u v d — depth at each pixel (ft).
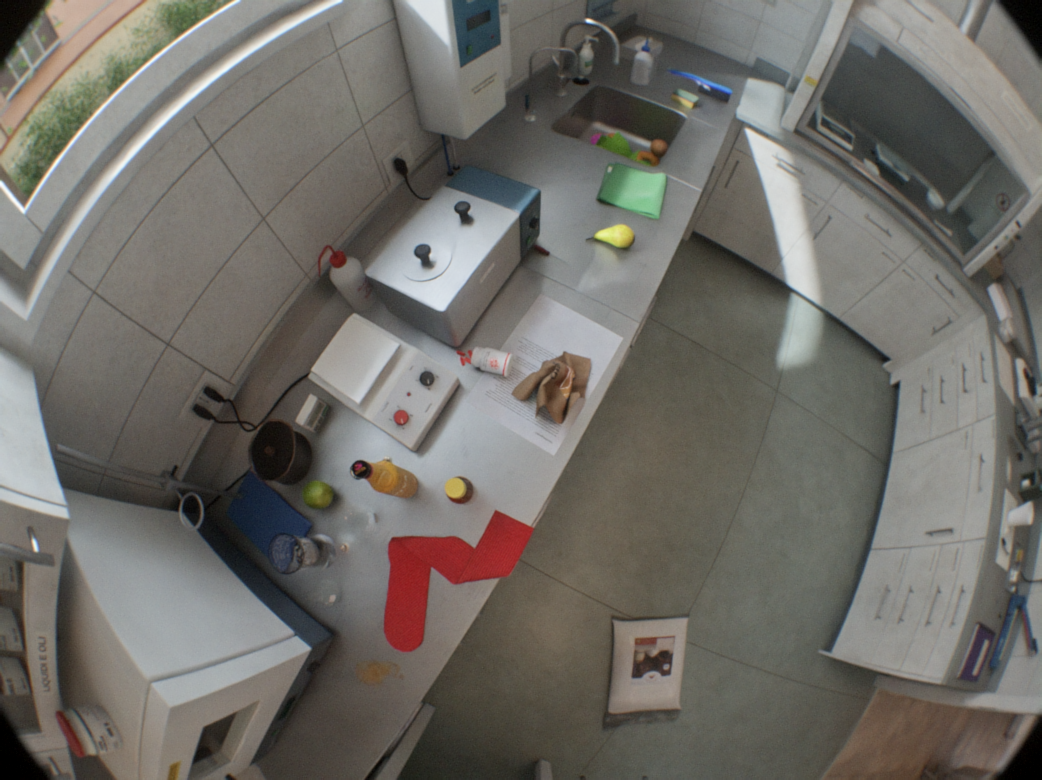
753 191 4.931
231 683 1.038
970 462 2.891
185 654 0.965
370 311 2.864
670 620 4.558
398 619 2.132
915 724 2.963
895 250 3.915
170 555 1.488
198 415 2.058
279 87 1.511
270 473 2.209
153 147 1.048
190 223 1.520
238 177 1.656
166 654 0.869
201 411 2.069
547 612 4.726
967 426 3.166
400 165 2.741
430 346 2.754
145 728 0.567
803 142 3.751
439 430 2.553
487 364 2.555
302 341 2.795
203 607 1.356
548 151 3.451
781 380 5.752
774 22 3.479
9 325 0.585
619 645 4.385
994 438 2.489
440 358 2.722
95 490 1.388
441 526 2.348
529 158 3.414
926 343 4.589
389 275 2.318
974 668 1.304
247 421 2.583
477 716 4.198
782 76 4.272
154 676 0.709
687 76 3.831
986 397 2.850
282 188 1.996
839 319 6.009
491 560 2.251
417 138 2.844
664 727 4.037
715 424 5.536
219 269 1.869
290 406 2.620
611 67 4.164
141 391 1.628
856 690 3.787
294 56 1.442
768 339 6.004
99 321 1.194
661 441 5.473
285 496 2.400
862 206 3.829
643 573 4.867
